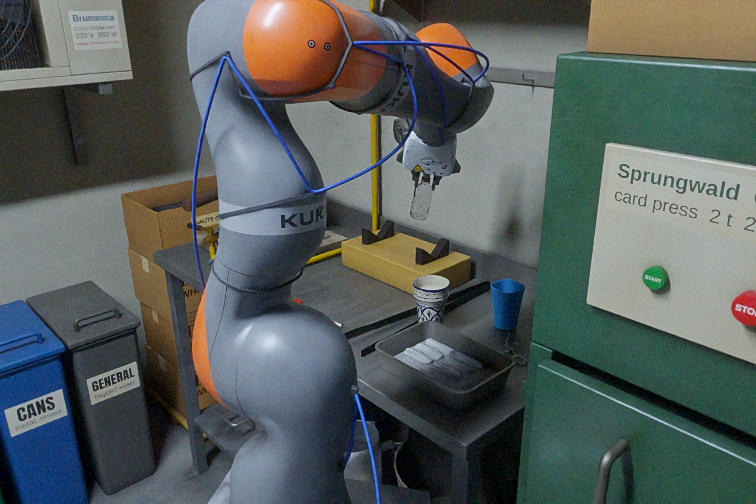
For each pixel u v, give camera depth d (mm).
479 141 1575
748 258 700
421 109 961
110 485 2062
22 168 2068
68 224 2213
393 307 1533
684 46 741
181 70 2337
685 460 799
